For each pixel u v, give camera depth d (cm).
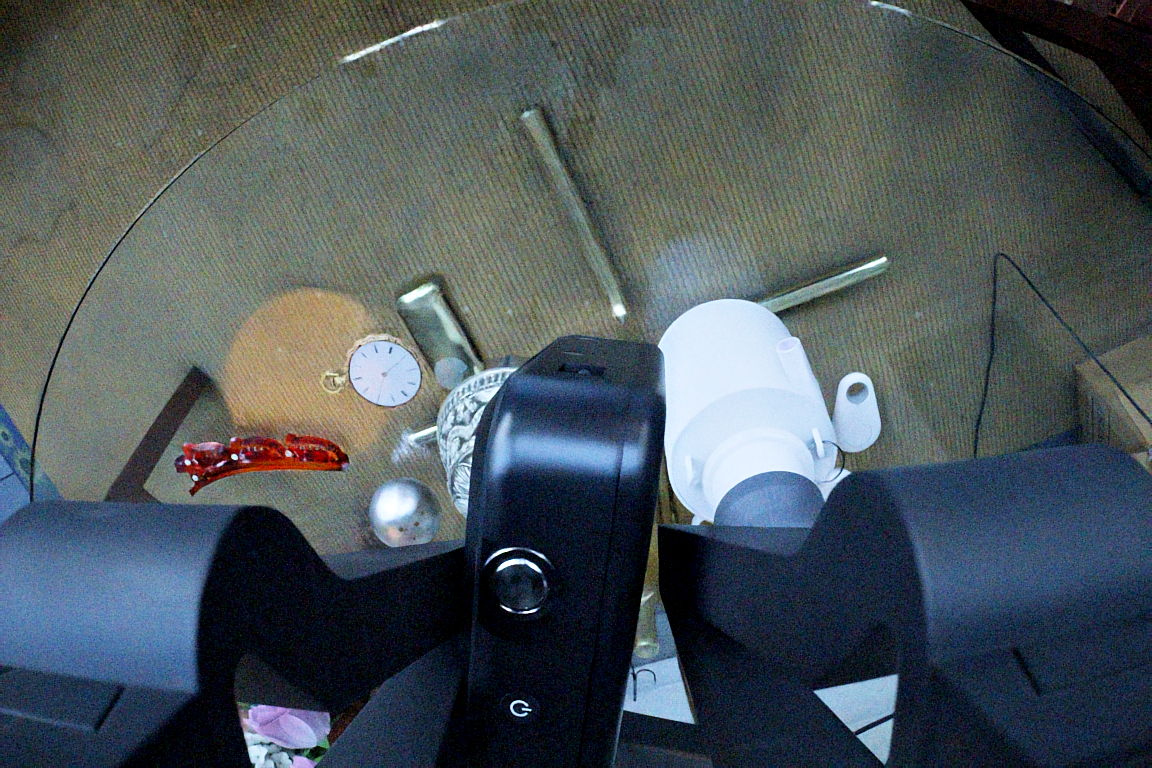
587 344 11.7
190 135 105.4
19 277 116.5
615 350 11.4
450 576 8.4
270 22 97.2
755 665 8.4
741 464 31.4
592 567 7.9
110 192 109.4
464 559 8.4
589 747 8.2
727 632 7.5
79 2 92.2
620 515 7.7
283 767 48.4
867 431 43.0
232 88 102.0
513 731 8.3
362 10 97.0
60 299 119.1
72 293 118.6
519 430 7.9
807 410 32.9
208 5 95.0
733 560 7.2
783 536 7.5
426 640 7.4
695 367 35.6
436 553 8.2
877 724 59.2
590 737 8.2
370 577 6.2
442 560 8.2
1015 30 88.4
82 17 93.6
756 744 7.3
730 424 33.2
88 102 101.1
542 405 8.0
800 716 7.6
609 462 7.8
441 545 9.3
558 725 8.2
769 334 37.0
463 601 8.4
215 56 99.2
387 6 96.9
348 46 99.7
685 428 33.4
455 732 8.0
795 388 32.7
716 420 33.2
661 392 8.7
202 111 103.6
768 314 39.5
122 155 106.3
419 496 43.6
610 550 7.8
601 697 8.1
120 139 104.9
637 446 7.8
